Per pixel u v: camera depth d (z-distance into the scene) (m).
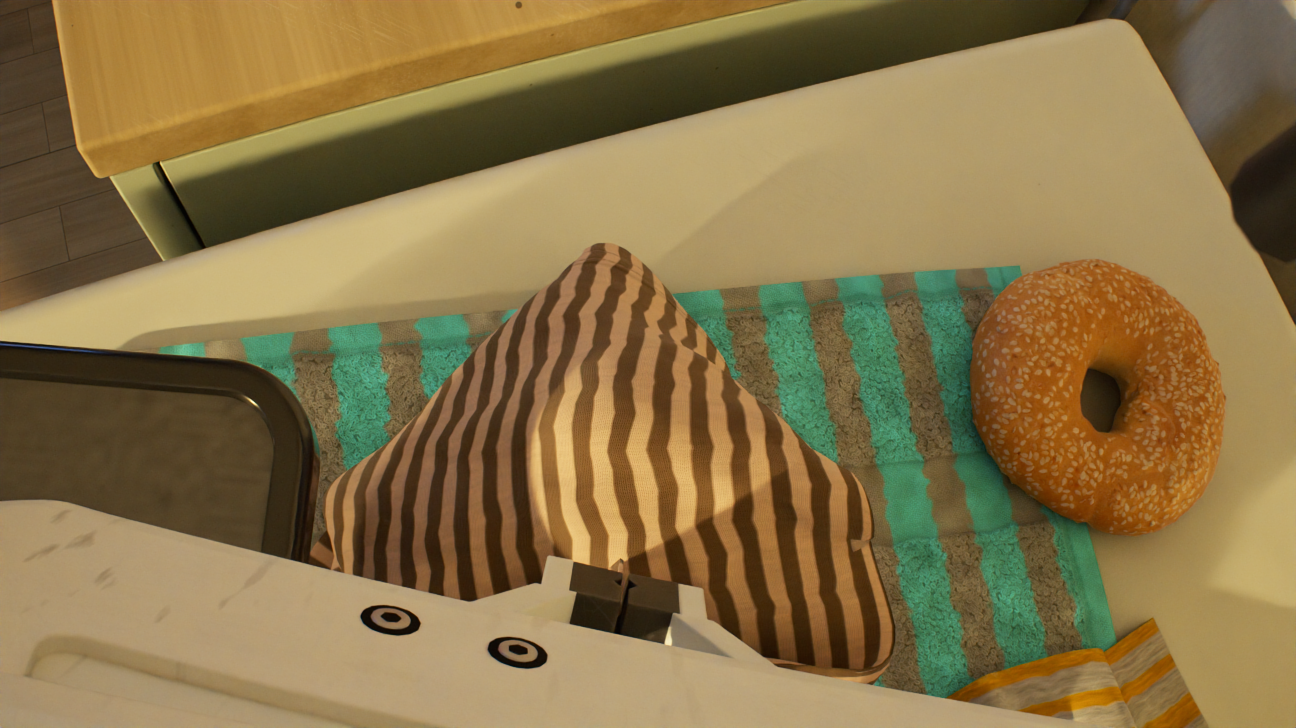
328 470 0.323
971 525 0.340
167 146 0.396
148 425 0.245
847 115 0.386
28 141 1.293
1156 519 0.331
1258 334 0.379
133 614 0.139
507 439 0.270
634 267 0.327
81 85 0.385
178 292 0.339
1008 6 0.523
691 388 0.268
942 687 0.323
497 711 0.140
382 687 0.139
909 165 0.383
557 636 0.163
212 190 0.434
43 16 1.350
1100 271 0.346
